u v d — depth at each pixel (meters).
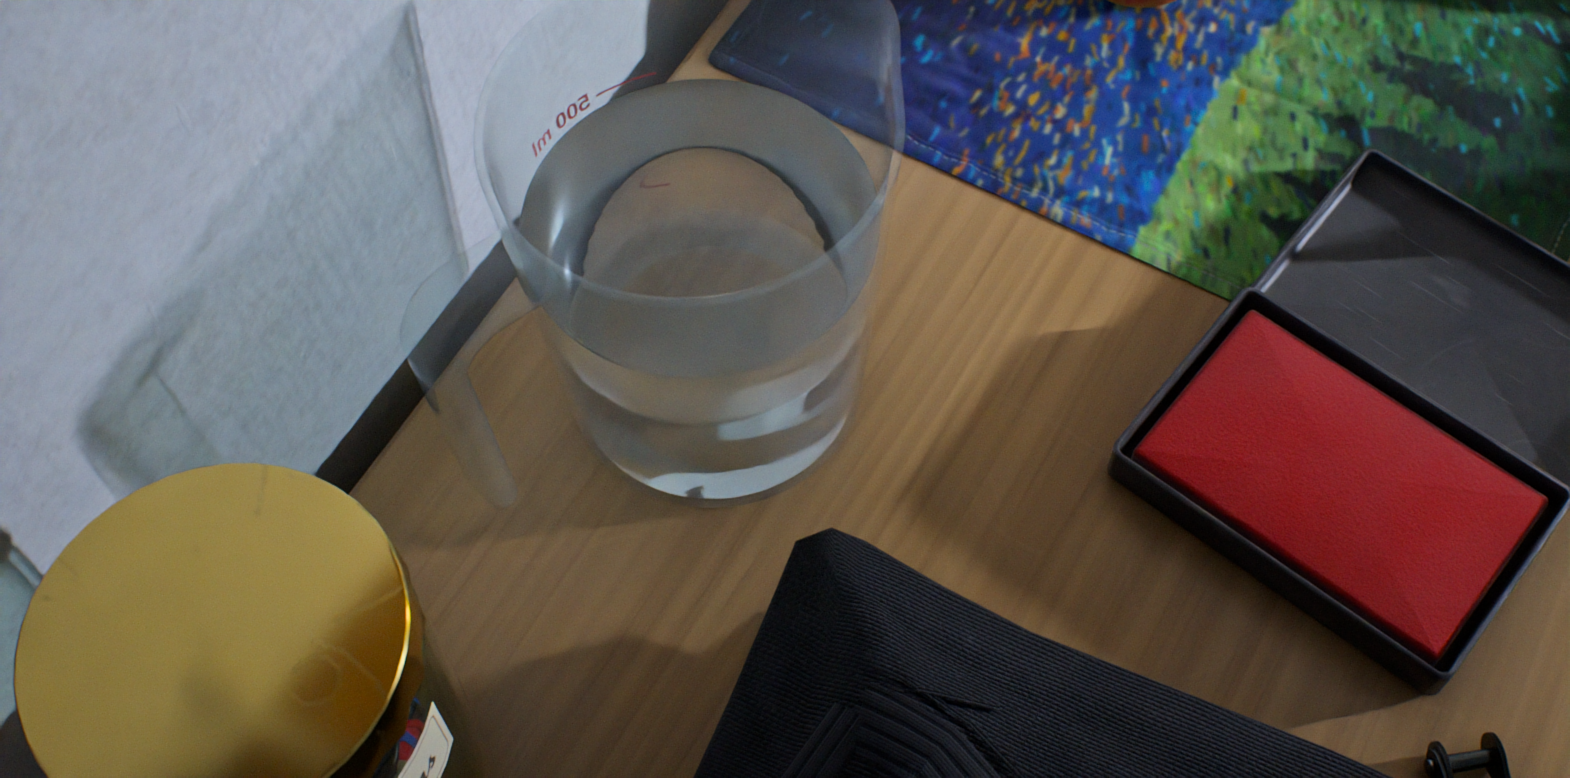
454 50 0.507
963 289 0.566
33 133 0.372
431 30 0.491
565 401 0.548
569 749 0.495
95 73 0.381
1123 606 0.514
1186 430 0.525
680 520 0.529
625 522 0.528
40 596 0.393
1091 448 0.539
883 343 0.557
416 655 0.394
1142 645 0.508
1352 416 0.526
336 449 0.548
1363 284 0.560
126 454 0.452
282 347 0.495
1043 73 0.607
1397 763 0.491
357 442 0.558
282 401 0.507
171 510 0.403
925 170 0.589
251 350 0.482
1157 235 0.575
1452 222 0.571
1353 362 0.536
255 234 0.460
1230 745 0.441
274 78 0.438
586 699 0.502
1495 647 0.507
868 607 0.460
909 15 0.620
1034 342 0.557
